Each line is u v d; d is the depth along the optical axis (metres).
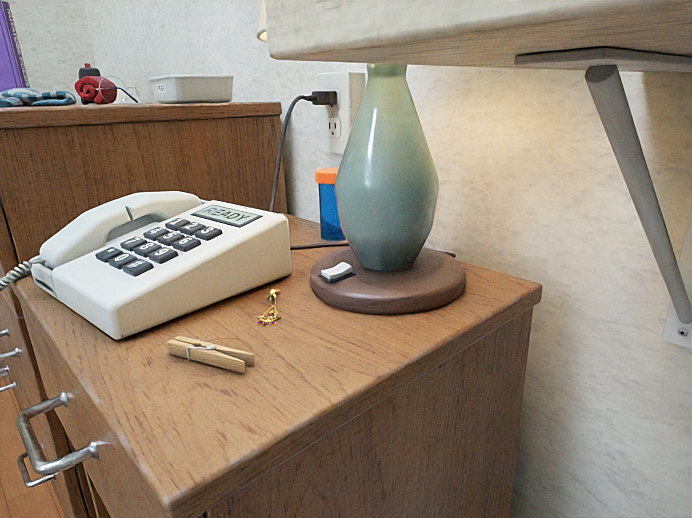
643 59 0.175
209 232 0.454
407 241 0.432
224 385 0.320
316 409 0.293
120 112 0.623
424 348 0.360
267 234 0.467
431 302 0.419
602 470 0.547
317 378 0.325
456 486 0.465
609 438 0.531
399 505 0.398
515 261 0.563
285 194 0.843
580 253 0.503
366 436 0.342
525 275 0.558
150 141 0.665
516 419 0.532
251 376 0.330
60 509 1.011
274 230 0.473
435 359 0.368
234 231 0.460
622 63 0.180
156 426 0.282
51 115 0.572
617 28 0.108
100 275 0.416
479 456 0.486
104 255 0.442
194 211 0.533
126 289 0.383
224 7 0.885
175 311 0.407
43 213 0.597
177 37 1.050
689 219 0.420
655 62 0.186
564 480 0.588
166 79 0.733
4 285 0.453
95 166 0.625
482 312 0.417
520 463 0.632
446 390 0.407
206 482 0.243
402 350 0.358
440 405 0.406
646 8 0.085
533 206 0.529
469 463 0.473
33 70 1.393
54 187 0.599
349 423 0.325
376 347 0.363
